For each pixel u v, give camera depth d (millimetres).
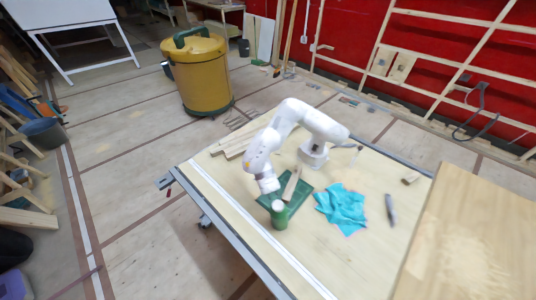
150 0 6114
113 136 2185
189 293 1182
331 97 2866
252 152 609
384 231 768
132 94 2844
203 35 2093
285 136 638
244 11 3863
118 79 3177
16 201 1550
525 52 1702
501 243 742
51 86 2976
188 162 1007
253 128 1167
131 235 1420
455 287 640
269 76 3339
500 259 702
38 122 2029
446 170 996
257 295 1180
